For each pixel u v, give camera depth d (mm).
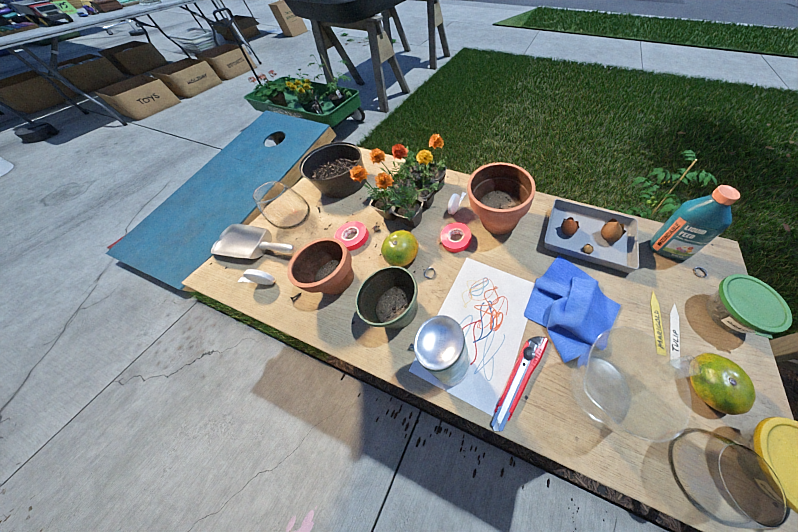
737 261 582
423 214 673
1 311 1324
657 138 2160
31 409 1068
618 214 627
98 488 924
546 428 400
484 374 445
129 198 1823
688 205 497
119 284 1414
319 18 1970
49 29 1938
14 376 1143
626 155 2034
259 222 659
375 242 619
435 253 599
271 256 596
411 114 2396
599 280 555
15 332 1259
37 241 1596
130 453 982
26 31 1910
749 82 2741
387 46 2302
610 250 597
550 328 480
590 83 2839
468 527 863
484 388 433
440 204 695
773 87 2698
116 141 2255
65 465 962
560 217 660
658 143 2099
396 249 537
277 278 561
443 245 602
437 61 3333
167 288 1399
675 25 4161
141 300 1357
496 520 872
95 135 2314
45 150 2178
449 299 529
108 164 2059
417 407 1103
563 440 391
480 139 2157
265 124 1911
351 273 539
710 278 557
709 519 341
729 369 395
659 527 861
